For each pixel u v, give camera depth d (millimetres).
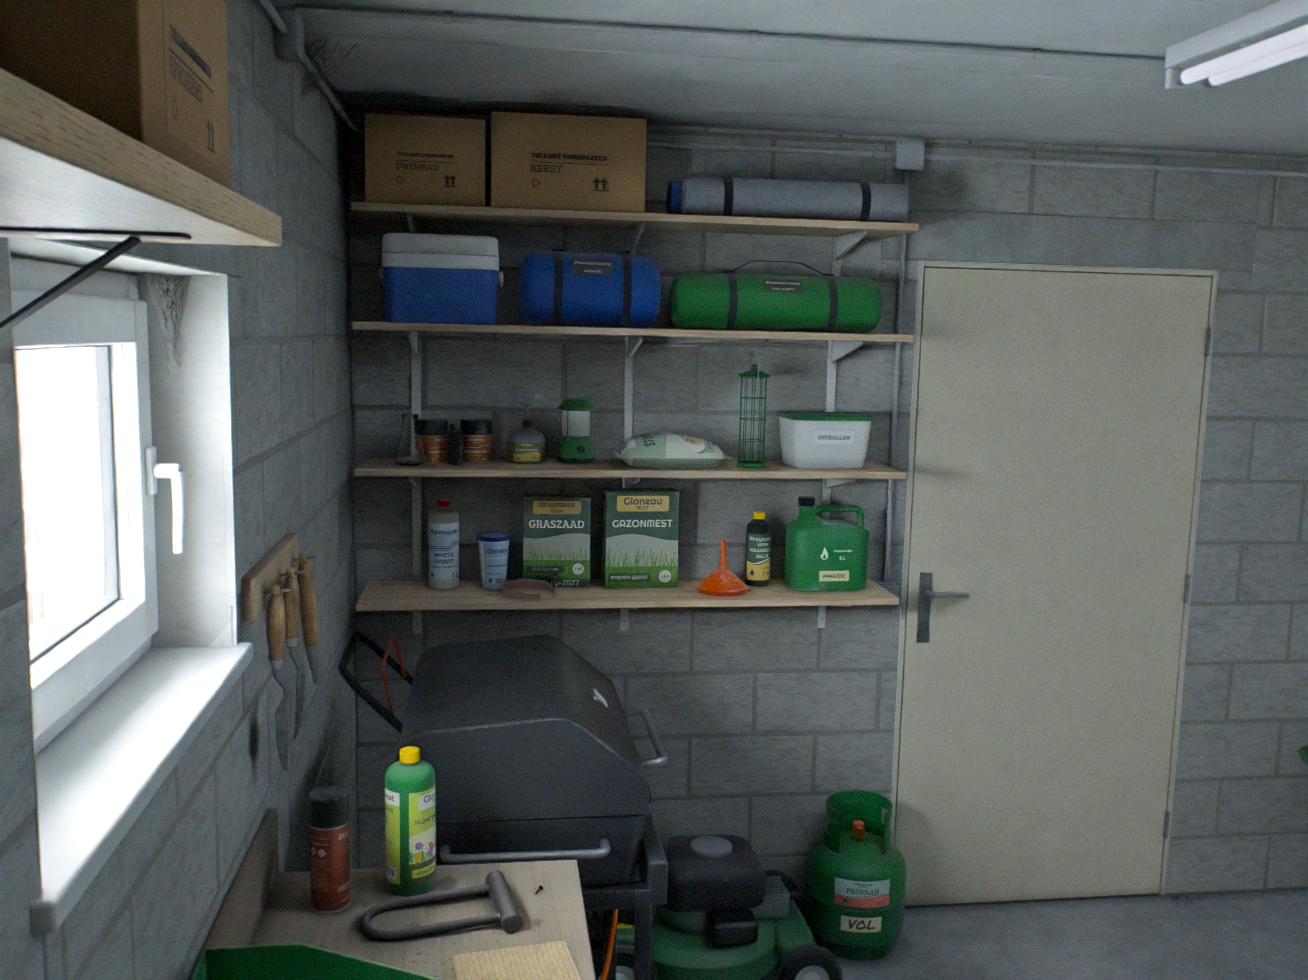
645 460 3168
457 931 1887
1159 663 3776
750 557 3392
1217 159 3571
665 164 3334
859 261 3452
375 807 3468
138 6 577
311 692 2582
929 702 3679
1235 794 3881
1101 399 3623
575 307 3114
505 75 2725
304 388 2476
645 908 2257
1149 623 3752
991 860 3786
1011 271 3525
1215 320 3640
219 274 1693
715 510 3493
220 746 1717
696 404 3443
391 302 3013
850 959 3445
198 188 610
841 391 3499
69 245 1094
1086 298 3571
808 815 3672
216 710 1691
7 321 737
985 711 3711
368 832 3475
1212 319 3638
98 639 1485
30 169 444
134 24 577
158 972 1399
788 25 2227
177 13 657
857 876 3388
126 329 1593
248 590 1846
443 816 2174
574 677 2523
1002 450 3599
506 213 2997
